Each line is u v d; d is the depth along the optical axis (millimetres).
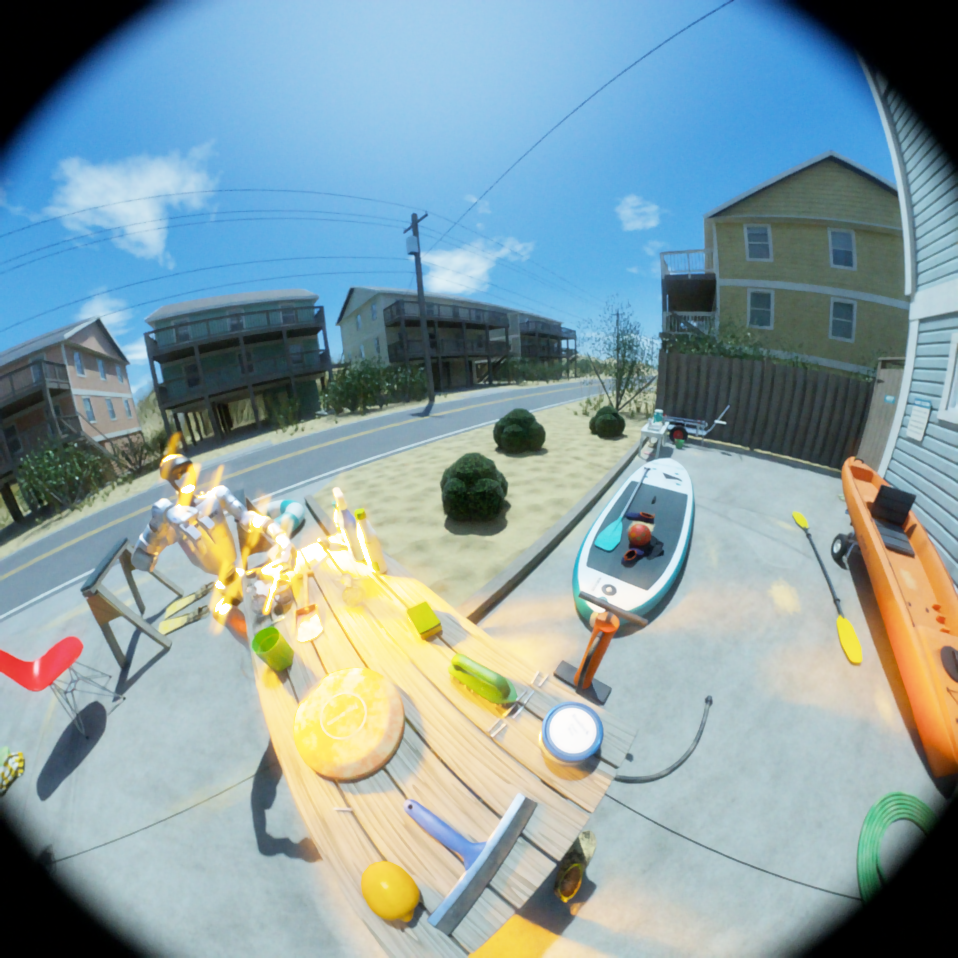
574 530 2288
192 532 464
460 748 362
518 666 519
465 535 2385
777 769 367
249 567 2019
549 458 4083
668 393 4769
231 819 385
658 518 2027
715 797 410
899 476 814
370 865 154
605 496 2801
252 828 388
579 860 361
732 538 1795
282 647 496
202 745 629
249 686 1011
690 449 4050
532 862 172
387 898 105
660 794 512
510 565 1838
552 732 340
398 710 419
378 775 309
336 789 274
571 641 1303
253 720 840
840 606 795
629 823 452
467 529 2472
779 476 2696
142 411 17262
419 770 323
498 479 2570
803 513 1822
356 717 391
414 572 1970
